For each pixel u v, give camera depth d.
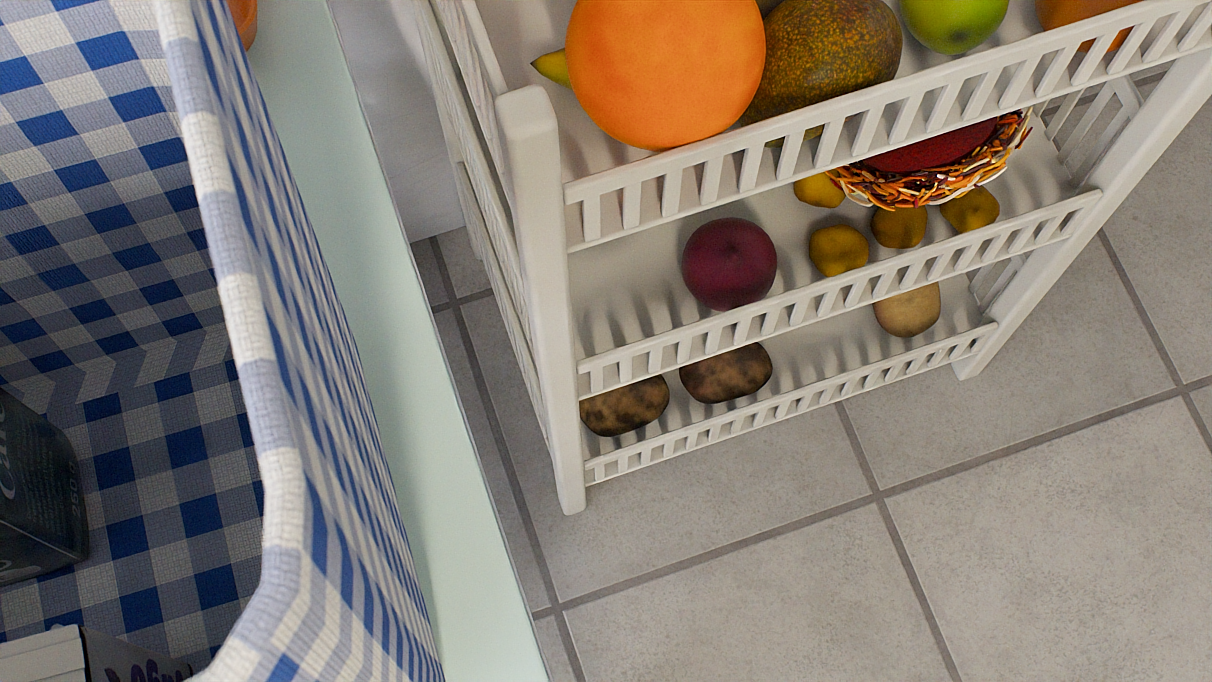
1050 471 1.319
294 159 0.601
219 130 0.223
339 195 0.595
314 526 0.213
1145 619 1.271
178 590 0.533
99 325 0.531
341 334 0.455
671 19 0.621
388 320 0.575
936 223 1.016
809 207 1.021
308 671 0.225
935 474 1.319
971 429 1.334
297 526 0.200
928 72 0.672
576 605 1.277
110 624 0.528
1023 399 1.344
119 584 0.533
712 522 1.304
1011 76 0.751
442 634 0.530
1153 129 0.861
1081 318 1.373
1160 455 1.324
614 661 1.260
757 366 1.213
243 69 0.336
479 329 1.372
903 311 1.239
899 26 0.693
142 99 0.414
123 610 0.530
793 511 1.307
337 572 0.235
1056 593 1.279
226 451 0.552
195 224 0.488
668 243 1.011
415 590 0.472
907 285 0.992
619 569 1.289
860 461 1.324
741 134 0.661
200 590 0.533
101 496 0.546
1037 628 1.268
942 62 0.754
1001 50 0.676
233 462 0.550
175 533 0.540
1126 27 0.696
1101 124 1.448
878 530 1.300
